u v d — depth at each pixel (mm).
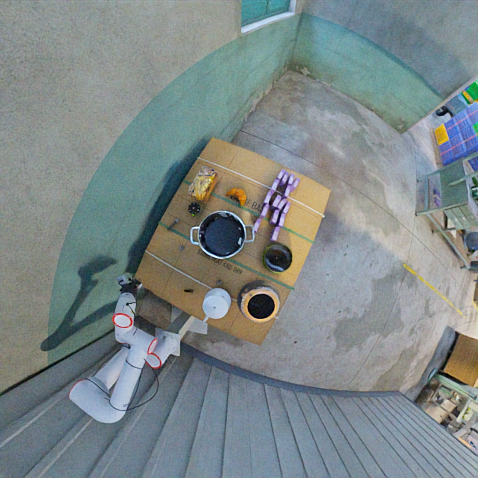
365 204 1539
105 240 655
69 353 486
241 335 851
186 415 567
